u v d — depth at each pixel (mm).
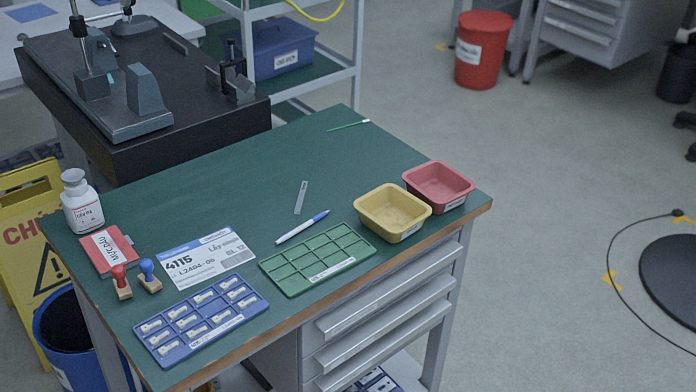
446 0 4405
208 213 1231
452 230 1254
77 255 1125
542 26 3214
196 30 2043
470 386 1877
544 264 2309
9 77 1741
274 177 1333
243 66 1478
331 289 1081
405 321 1360
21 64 1654
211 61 1644
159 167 1389
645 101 3334
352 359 1275
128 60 1631
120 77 1472
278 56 2288
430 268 1247
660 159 2895
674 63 3215
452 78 3463
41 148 2380
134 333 989
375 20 4074
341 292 1096
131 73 1308
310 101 3203
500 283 2223
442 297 1420
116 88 1430
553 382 1899
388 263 1153
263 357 1333
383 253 1158
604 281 2250
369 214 1176
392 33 3919
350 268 1124
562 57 3731
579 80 3500
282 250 1154
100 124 1325
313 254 1145
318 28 3938
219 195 1277
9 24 2021
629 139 3024
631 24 2934
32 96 3141
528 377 1911
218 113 1436
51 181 1720
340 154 1411
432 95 3301
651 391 1887
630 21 2911
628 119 3176
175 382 922
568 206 2590
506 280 2236
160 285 1057
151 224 1199
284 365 1251
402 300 1304
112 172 1339
